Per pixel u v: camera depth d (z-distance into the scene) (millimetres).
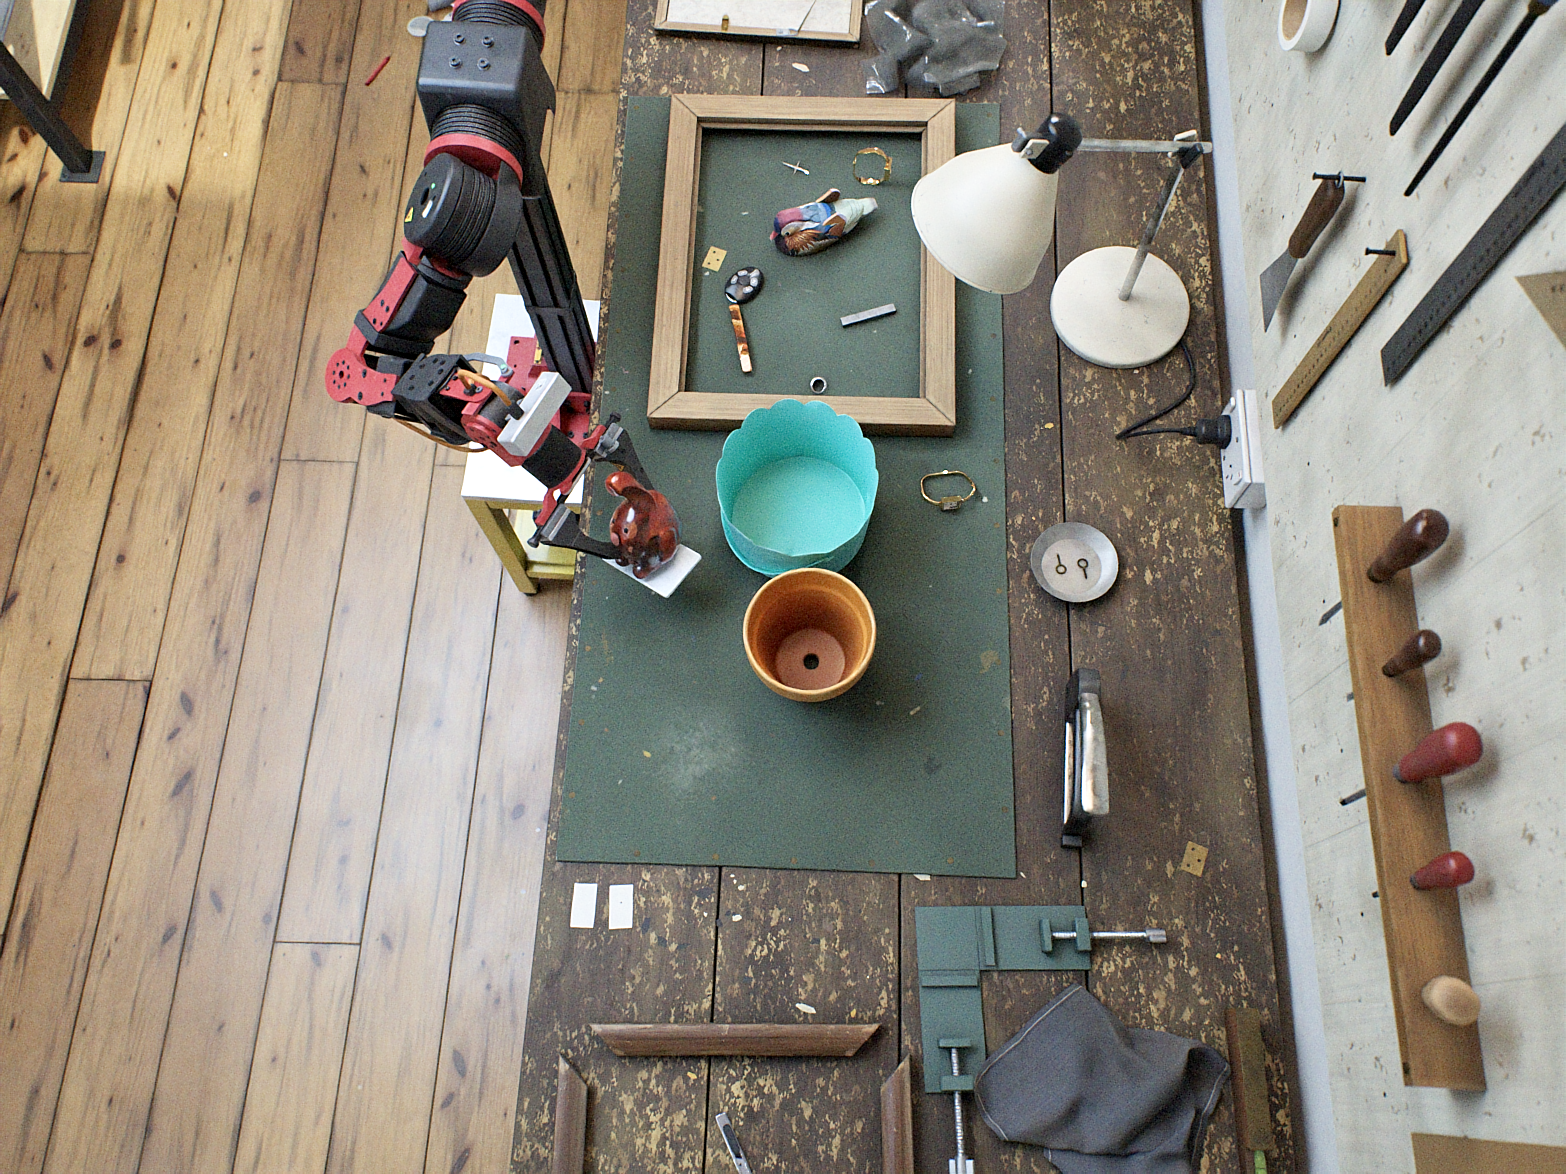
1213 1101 1354
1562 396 877
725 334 1684
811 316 1692
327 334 2730
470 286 2768
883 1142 1338
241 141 2900
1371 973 1144
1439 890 997
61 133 2761
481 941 2301
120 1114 2216
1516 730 921
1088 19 1854
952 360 1627
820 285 1708
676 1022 1397
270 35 3000
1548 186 891
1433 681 1043
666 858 1452
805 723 1503
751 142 1787
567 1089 1355
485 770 2406
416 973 2285
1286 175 1412
